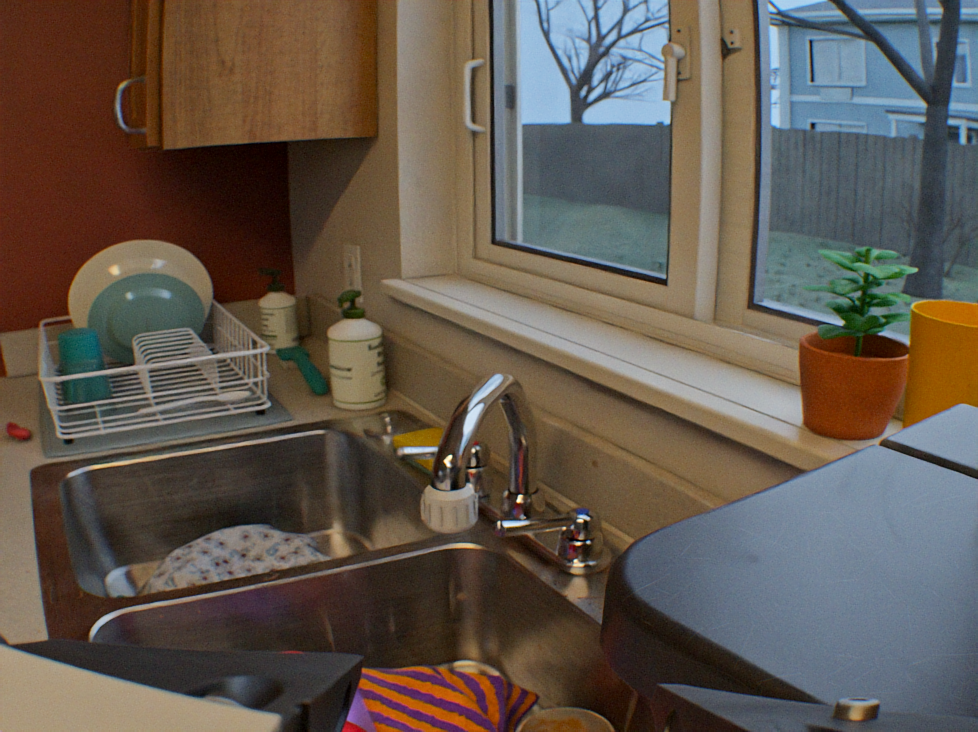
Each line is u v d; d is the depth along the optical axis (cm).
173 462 100.8
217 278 162.8
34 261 142.7
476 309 101.1
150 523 101.0
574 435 85.5
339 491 112.3
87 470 95.2
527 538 77.9
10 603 63.4
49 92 132.4
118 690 6.0
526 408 74.9
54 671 6.0
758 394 68.6
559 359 83.4
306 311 158.0
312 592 73.4
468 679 66.1
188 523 103.7
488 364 103.3
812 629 19.0
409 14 107.3
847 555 22.7
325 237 148.5
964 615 18.6
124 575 98.5
